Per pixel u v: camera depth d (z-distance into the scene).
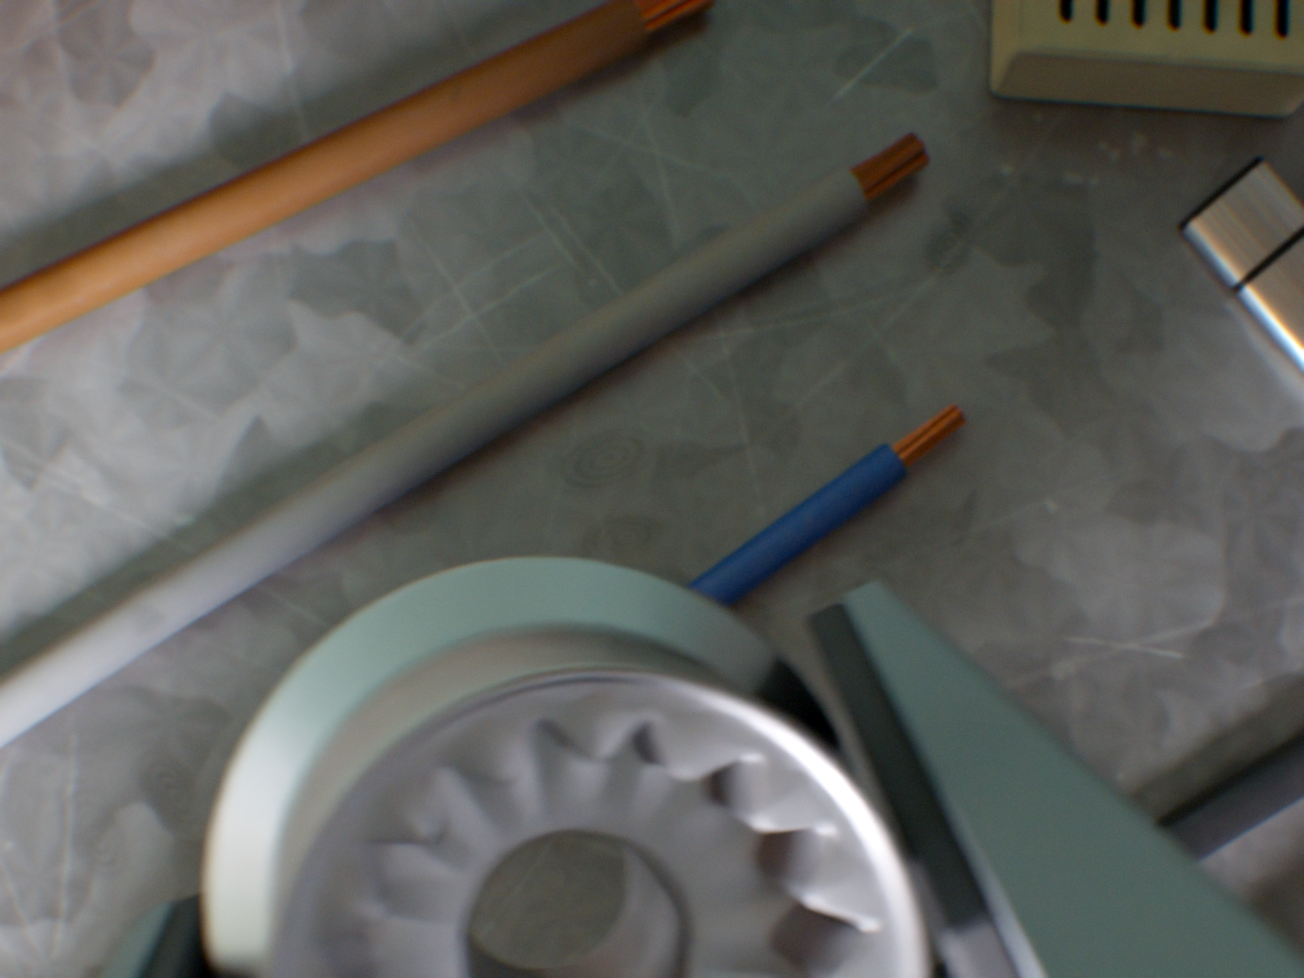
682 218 0.372
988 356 0.373
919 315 0.373
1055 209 0.377
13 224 0.365
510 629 0.079
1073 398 0.373
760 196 0.374
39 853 0.353
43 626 0.358
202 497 0.362
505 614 0.081
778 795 0.062
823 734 0.085
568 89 0.373
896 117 0.377
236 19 0.371
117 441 0.362
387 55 0.372
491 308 0.368
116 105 0.368
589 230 0.371
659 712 0.061
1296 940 0.365
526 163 0.371
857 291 0.373
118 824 0.355
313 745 0.080
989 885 0.056
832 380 0.371
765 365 0.370
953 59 0.378
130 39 0.369
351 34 0.372
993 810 0.060
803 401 0.370
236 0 0.371
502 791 0.071
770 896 0.072
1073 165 0.378
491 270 0.369
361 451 0.364
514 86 0.363
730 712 0.062
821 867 0.062
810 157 0.375
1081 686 0.368
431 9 0.373
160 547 0.360
